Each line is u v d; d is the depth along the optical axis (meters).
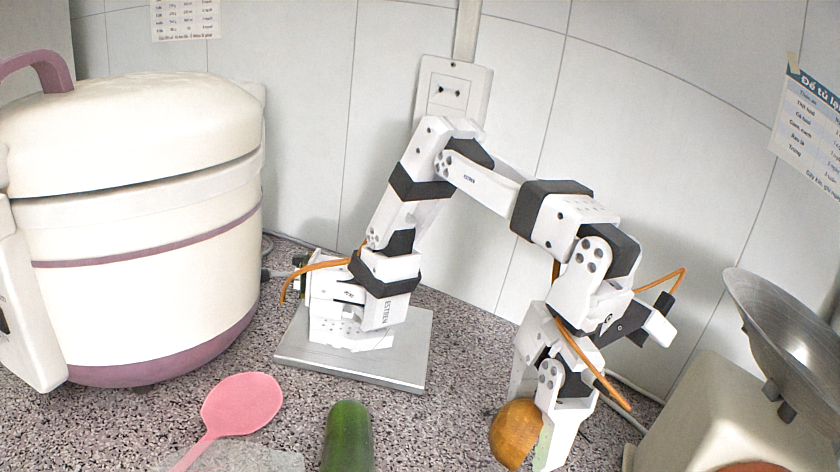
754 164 0.290
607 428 0.475
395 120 0.521
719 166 0.321
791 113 0.219
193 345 0.439
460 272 0.605
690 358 0.466
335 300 0.515
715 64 0.252
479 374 0.520
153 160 0.304
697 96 0.291
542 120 0.420
